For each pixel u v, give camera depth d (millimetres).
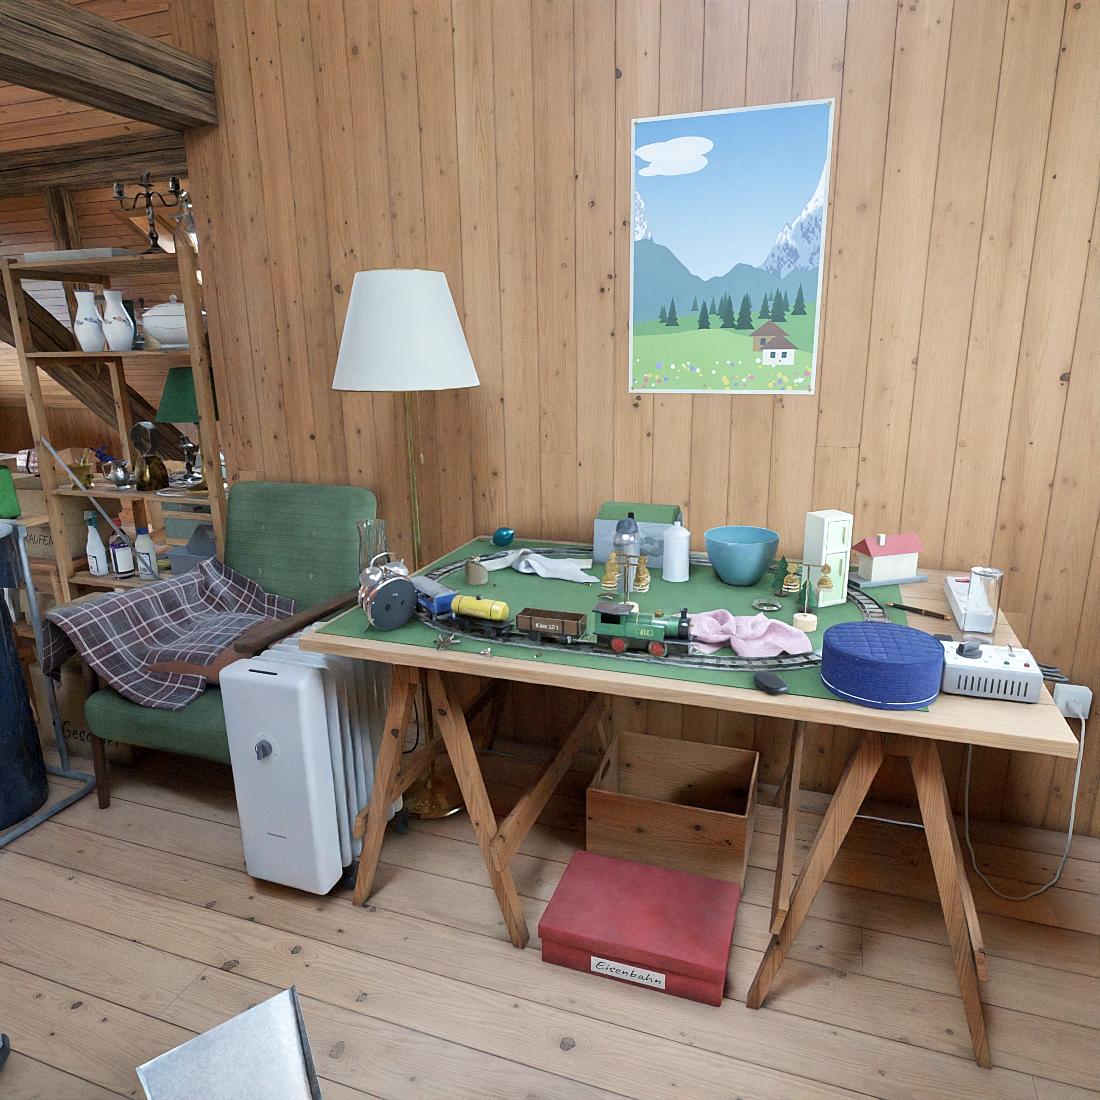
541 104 2073
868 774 1362
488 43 2079
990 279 1834
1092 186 1724
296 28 2246
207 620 2393
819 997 1594
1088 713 1965
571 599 1840
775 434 2089
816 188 1906
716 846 1877
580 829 2154
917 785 1338
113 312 2825
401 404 2445
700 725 2383
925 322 1903
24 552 2251
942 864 1359
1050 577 1954
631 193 2054
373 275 1851
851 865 1990
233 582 2577
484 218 2205
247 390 2628
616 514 2114
